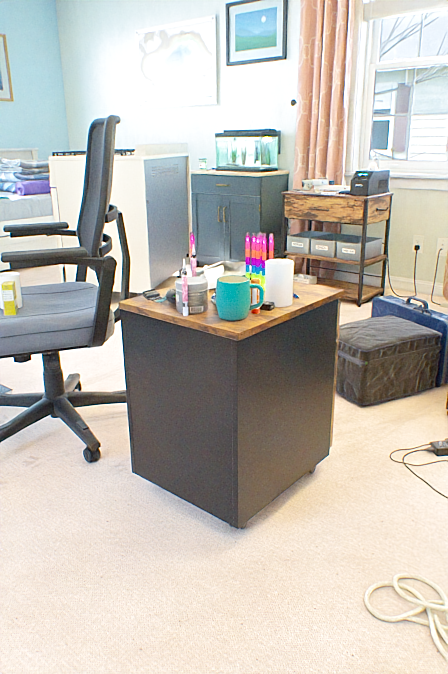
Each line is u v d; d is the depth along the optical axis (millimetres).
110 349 2787
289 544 1434
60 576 1338
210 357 1305
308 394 1539
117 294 3781
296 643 1153
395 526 1496
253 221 4033
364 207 3242
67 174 3300
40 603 1260
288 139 4090
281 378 1412
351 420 2059
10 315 1754
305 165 3940
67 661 1119
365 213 3248
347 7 3476
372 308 2596
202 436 1396
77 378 2246
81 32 5215
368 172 3245
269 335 1330
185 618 1216
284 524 1509
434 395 2250
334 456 1828
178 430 1452
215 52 4280
